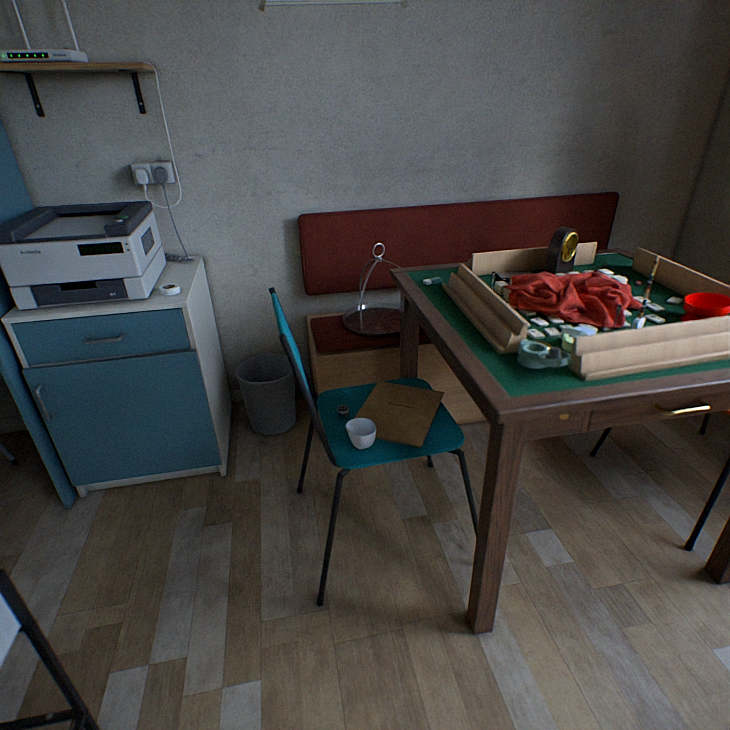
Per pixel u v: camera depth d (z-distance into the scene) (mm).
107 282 1462
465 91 1830
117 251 1425
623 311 1186
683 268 1339
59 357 1505
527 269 1567
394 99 1797
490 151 1955
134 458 1716
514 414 894
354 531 1605
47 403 1553
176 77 1638
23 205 1663
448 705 1149
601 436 1849
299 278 2060
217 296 2030
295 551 1542
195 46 1608
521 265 1555
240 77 1672
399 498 1729
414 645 1273
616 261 1624
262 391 1935
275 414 2010
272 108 1735
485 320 1191
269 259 1996
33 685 1217
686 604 1355
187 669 1237
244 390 1970
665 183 2172
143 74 1618
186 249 1915
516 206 2025
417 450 1264
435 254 2062
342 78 1732
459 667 1222
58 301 1462
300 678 1210
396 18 1676
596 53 1855
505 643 1272
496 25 1745
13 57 1407
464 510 1672
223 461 1836
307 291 2039
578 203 2070
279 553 1537
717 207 2107
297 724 1123
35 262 1399
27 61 1419
